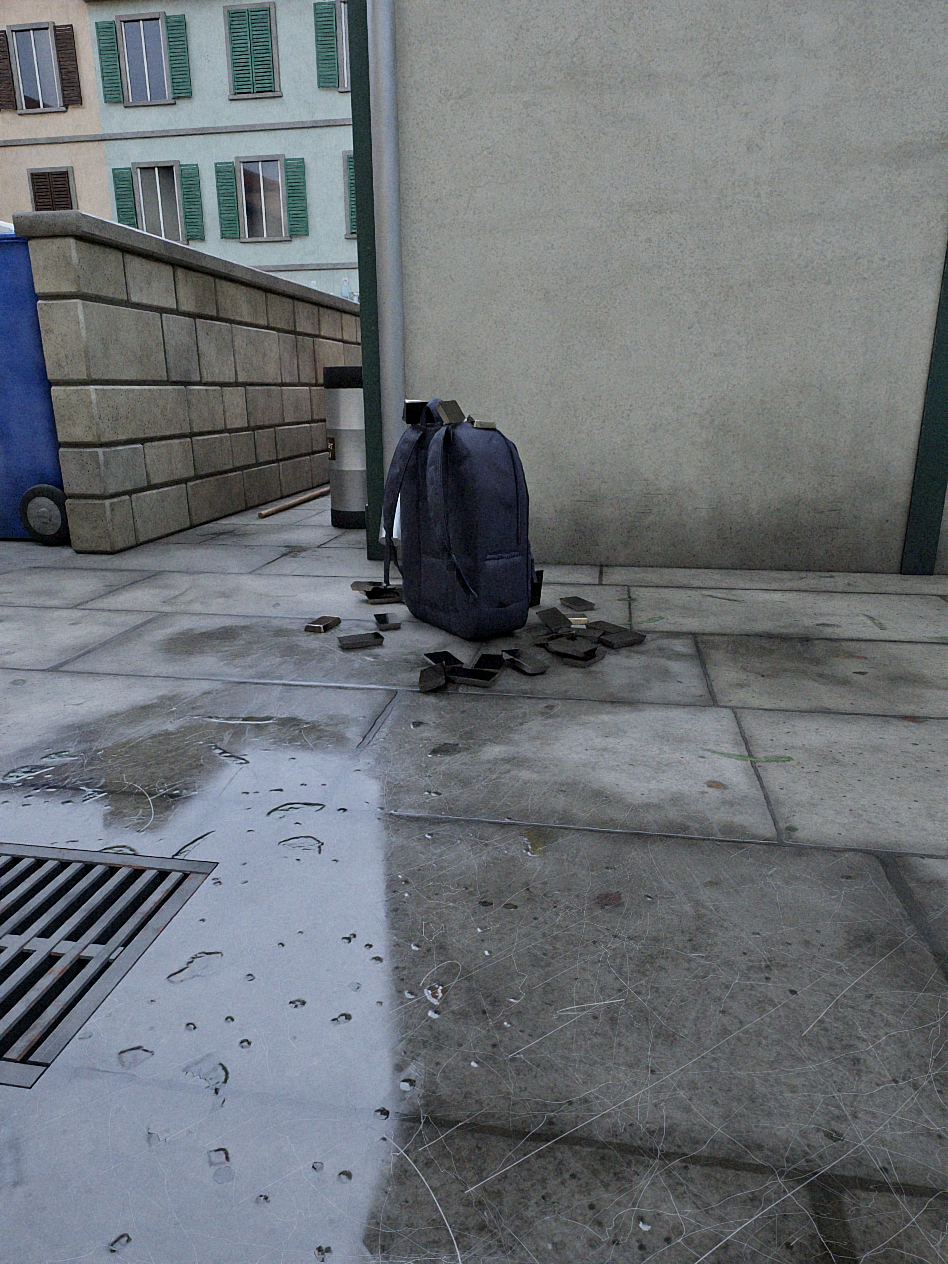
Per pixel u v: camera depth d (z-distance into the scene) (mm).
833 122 1942
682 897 810
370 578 2192
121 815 975
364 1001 675
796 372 2105
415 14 2025
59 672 1474
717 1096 582
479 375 2239
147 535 2709
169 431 2809
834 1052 620
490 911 791
